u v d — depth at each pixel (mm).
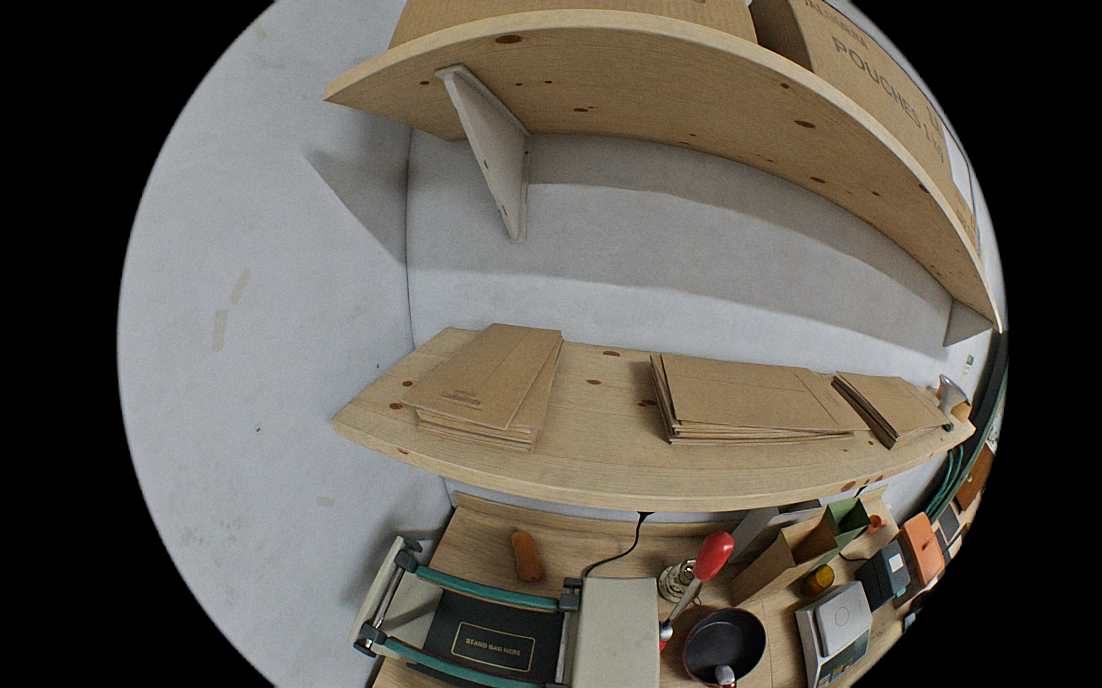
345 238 282
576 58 131
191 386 81
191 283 76
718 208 331
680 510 187
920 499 507
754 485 184
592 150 329
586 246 383
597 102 209
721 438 234
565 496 194
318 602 170
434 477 591
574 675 158
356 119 221
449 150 348
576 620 250
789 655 177
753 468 203
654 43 98
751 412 237
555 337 375
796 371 329
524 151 335
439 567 476
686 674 238
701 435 227
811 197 287
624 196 349
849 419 210
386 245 370
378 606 204
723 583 441
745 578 387
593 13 85
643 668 159
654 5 89
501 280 419
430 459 203
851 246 294
